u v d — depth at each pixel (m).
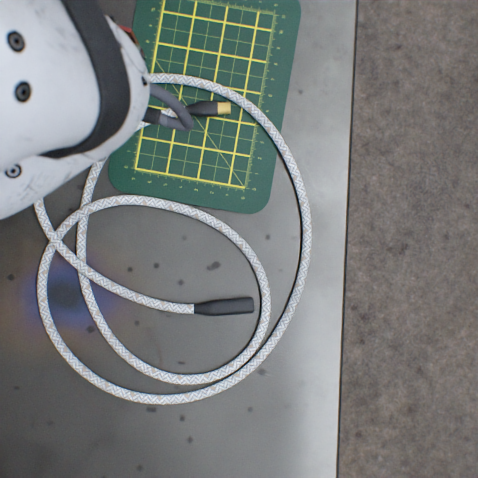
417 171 1.591
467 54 1.598
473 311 1.582
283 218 0.727
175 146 0.725
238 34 0.728
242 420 0.721
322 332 0.724
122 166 0.725
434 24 1.600
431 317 1.582
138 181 0.724
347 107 0.730
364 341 1.581
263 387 0.722
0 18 0.332
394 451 1.574
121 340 0.723
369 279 1.584
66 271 0.725
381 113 1.594
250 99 0.727
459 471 1.573
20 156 0.361
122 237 0.726
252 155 0.725
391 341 1.581
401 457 1.574
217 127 0.726
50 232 0.711
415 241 1.587
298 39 0.732
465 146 1.592
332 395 0.722
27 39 0.340
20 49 0.335
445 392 1.577
